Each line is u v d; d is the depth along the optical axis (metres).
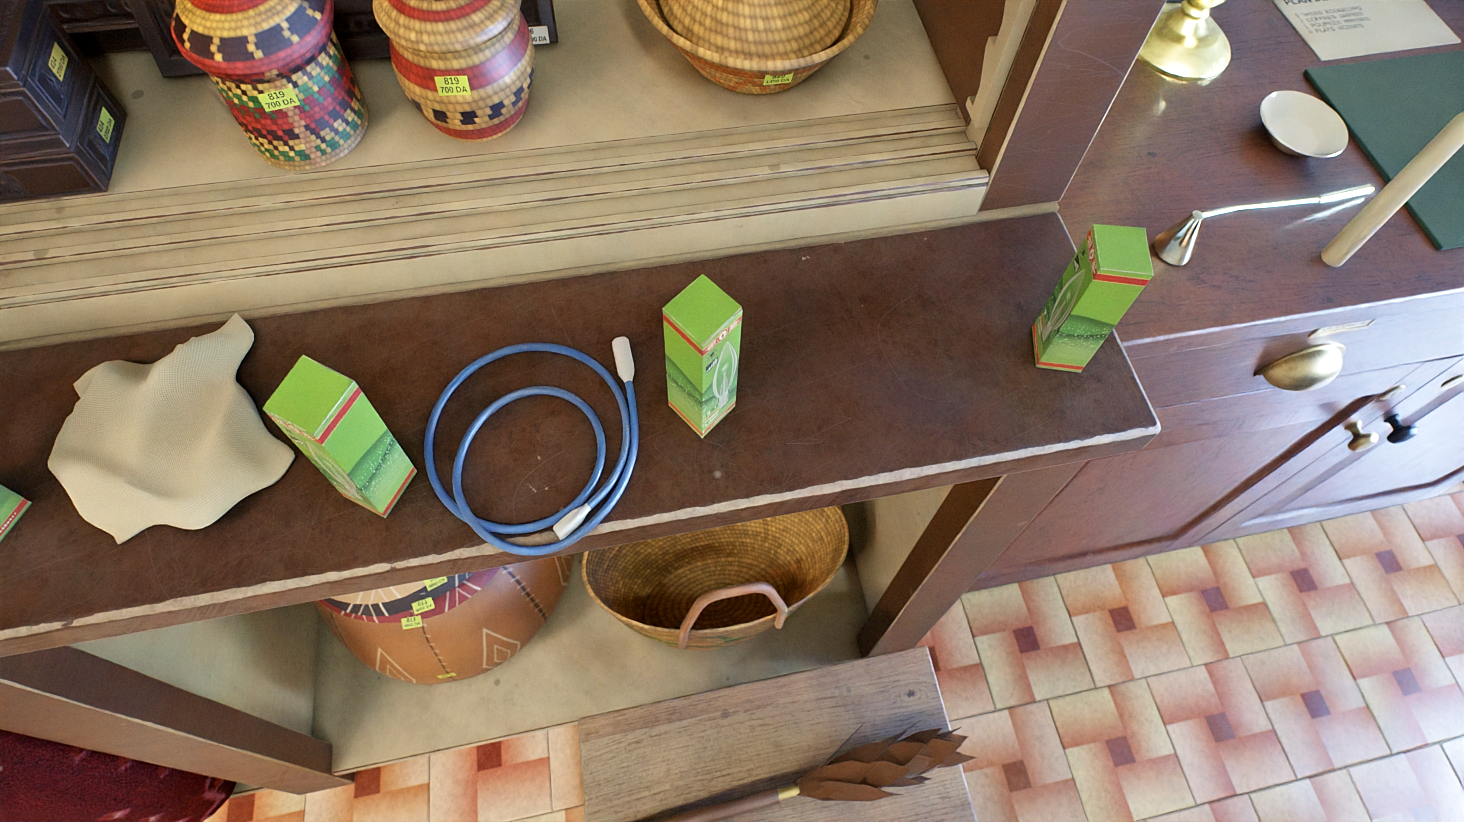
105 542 0.493
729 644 1.200
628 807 0.811
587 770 0.825
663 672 1.220
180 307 0.563
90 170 0.556
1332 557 1.469
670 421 0.554
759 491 0.532
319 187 0.594
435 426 0.540
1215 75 0.807
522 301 0.596
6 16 0.507
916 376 0.582
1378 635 1.402
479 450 0.536
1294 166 0.753
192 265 0.546
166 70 0.620
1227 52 0.814
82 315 0.550
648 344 0.583
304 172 0.591
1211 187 0.734
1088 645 1.367
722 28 0.599
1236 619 1.403
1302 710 1.334
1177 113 0.780
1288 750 1.302
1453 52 0.842
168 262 0.555
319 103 0.561
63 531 0.494
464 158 0.609
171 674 0.848
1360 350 0.795
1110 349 0.603
